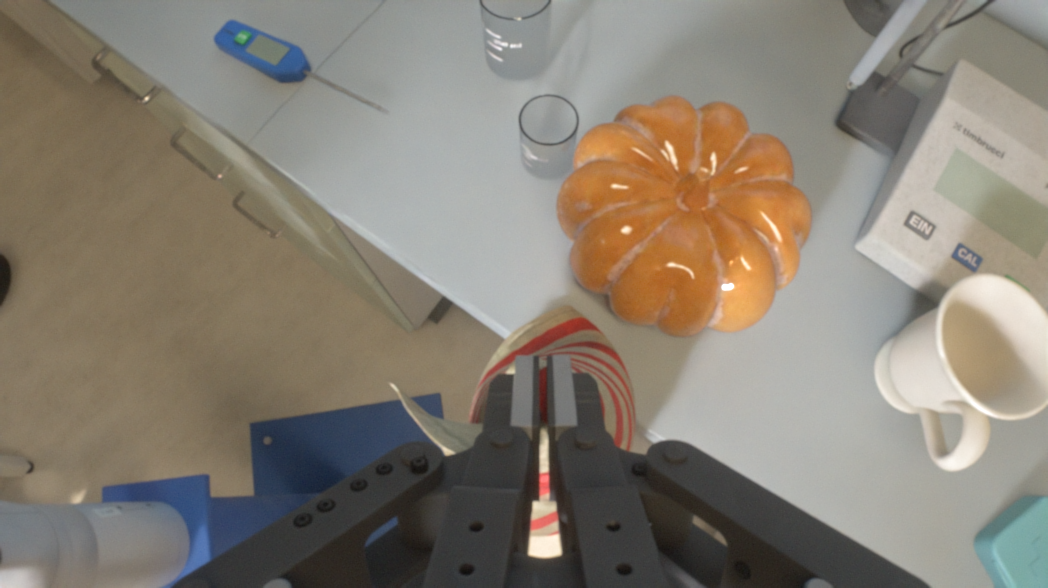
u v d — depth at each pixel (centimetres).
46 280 146.0
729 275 37.6
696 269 37.2
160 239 149.0
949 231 43.2
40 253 148.8
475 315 48.3
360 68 54.5
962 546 39.4
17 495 127.1
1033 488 40.5
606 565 8.0
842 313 45.7
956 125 43.5
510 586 8.4
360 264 87.8
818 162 50.2
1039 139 42.3
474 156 51.0
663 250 37.6
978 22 55.8
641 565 8.0
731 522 9.4
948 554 39.3
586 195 39.9
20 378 137.0
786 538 8.9
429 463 11.2
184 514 55.8
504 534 8.7
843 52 54.3
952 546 39.4
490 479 10.7
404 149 51.4
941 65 53.9
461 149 51.2
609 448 11.5
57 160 158.9
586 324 44.1
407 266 49.5
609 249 38.5
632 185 39.0
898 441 42.2
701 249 37.6
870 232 44.7
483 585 7.8
